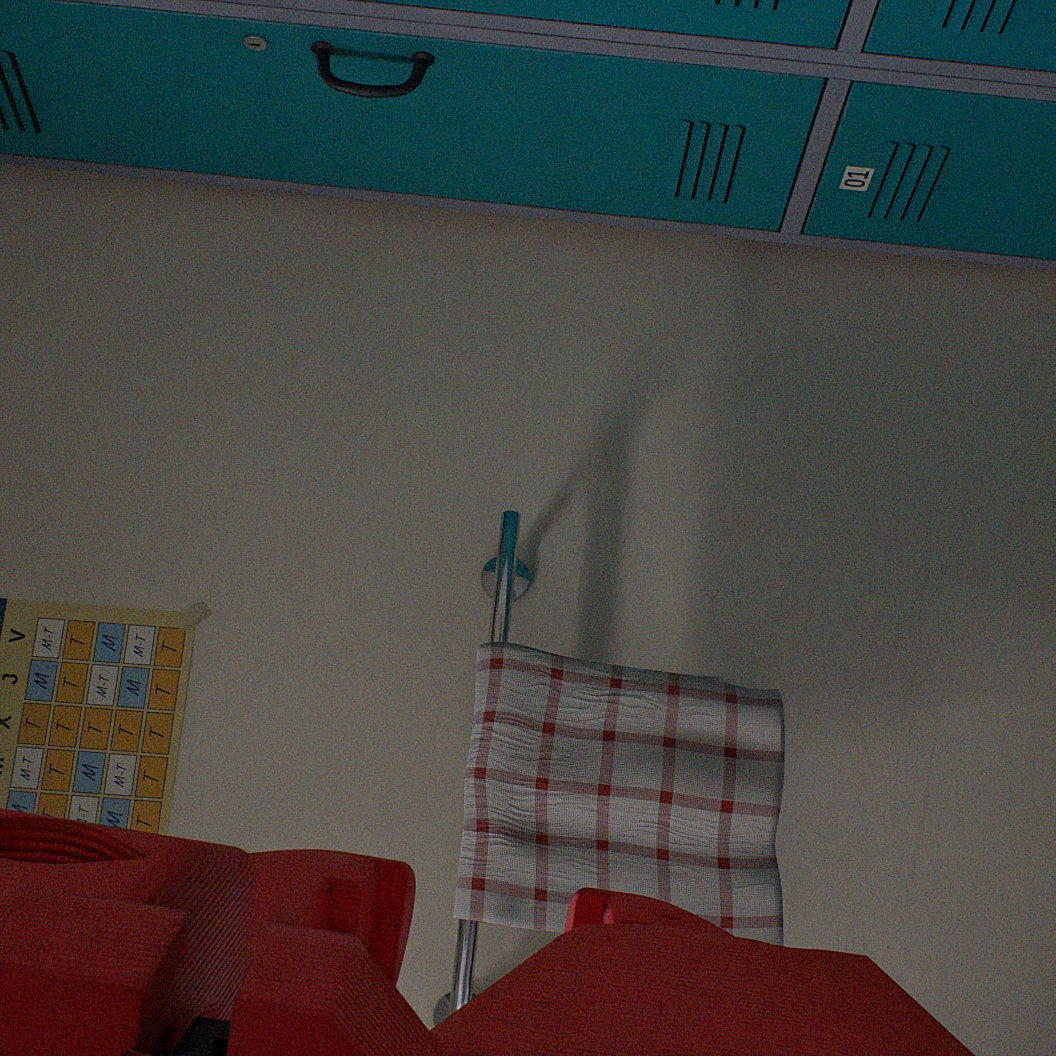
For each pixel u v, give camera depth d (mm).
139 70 1793
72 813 1759
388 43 1719
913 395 1952
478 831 1633
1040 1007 1732
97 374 1923
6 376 1918
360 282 1973
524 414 1926
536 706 1668
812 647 1848
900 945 1747
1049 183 1828
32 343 1932
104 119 1876
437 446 1909
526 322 1964
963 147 1786
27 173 2003
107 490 1878
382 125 1841
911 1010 71
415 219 2002
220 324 1949
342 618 1840
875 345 1971
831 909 1757
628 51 1697
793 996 63
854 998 66
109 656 1815
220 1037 74
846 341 1971
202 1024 75
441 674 1823
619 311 1973
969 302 1994
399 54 1732
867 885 1766
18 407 1906
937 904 1762
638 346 1959
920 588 1875
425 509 1884
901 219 1911
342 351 1943
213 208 1997
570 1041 56
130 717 1794
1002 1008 1730
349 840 1762
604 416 1929
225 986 80
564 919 1607
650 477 1907
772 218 1932
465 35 1697
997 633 1861
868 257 2008
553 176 1897
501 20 1672
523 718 1662
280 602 1843
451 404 1927
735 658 1841
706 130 1798
